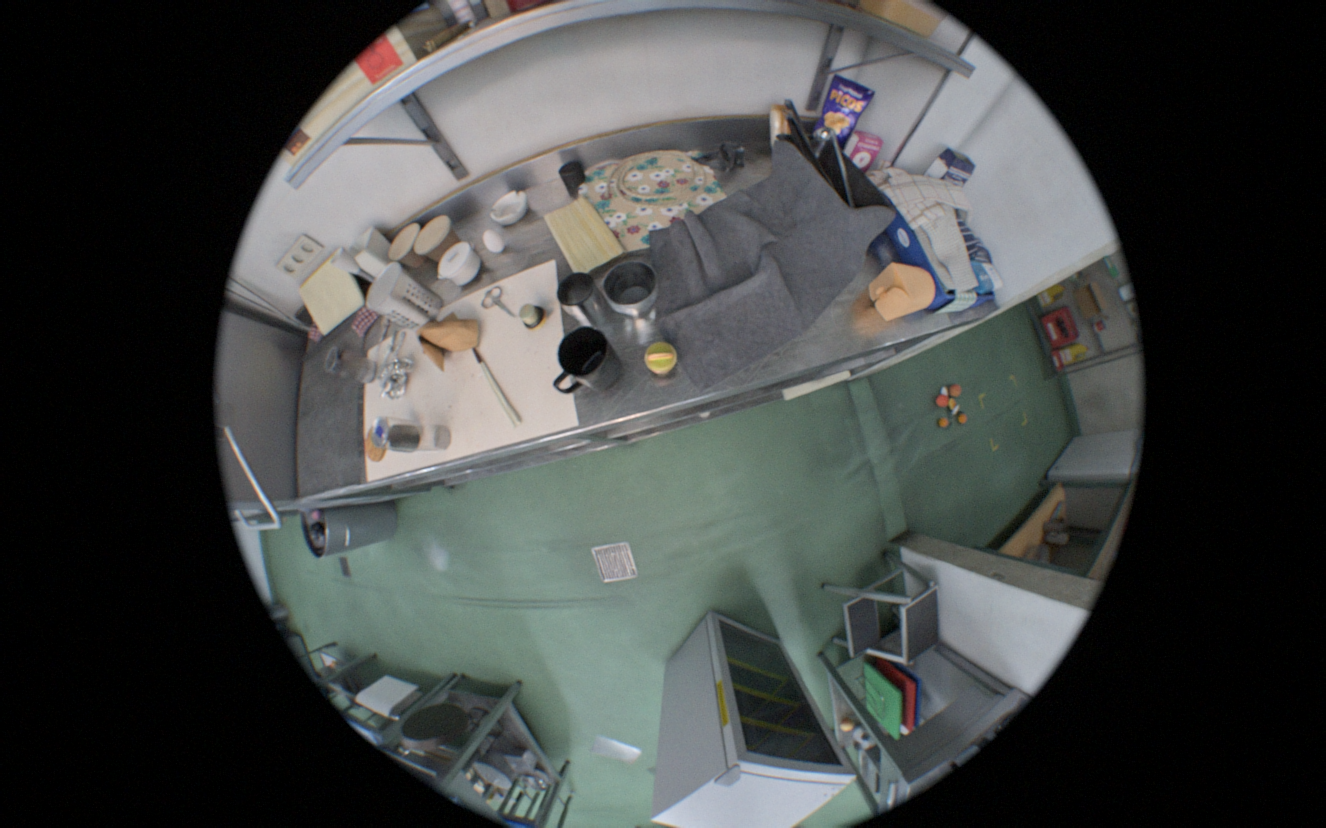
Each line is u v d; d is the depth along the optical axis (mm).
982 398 1377
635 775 868
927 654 812
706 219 550
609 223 558
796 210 522
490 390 482
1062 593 273
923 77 260
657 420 879
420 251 477
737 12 271
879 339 495
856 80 415
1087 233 178
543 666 1089
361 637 1001
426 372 494
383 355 491
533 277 533
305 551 1126
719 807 288
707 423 1383
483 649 1093
